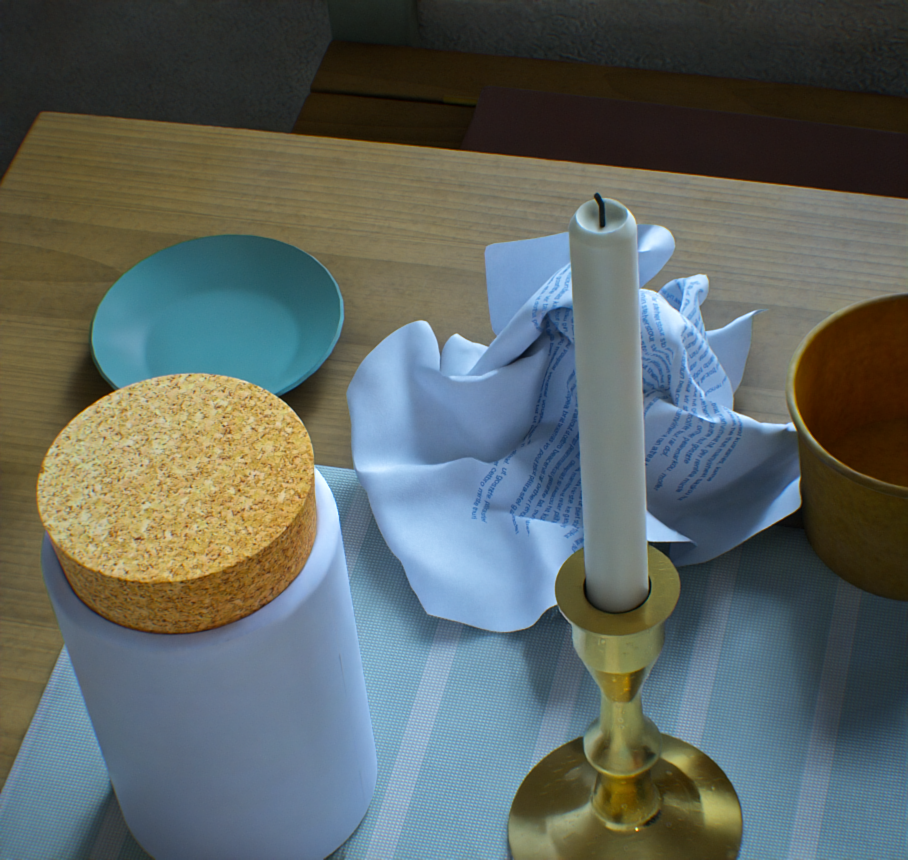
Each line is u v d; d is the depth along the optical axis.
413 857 0.926
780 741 0.950
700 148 1.588
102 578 0.807
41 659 1.006
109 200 1.202
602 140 1.601
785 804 0.929
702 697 0.967
